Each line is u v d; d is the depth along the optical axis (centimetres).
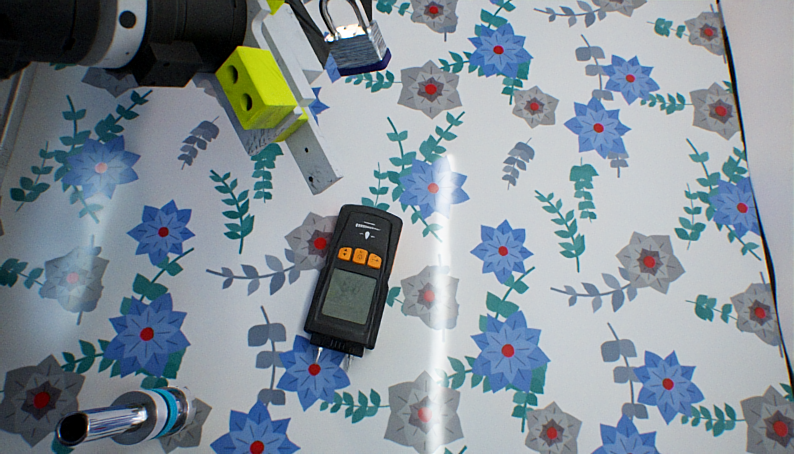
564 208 50.5
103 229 46.6
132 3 17.2
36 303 44.2
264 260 46.8
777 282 49.4
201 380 43.3
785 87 49.7
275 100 20.4
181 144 49.7
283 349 44.5
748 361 47.1
